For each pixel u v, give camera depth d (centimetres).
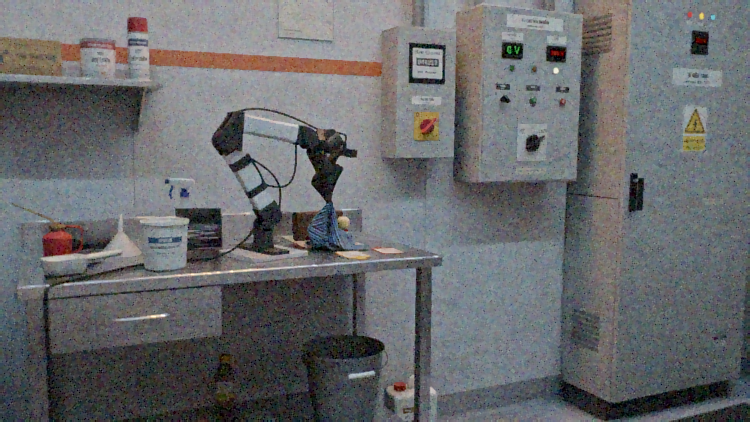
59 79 205.7
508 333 316.1
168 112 243.0
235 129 205.6
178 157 245.9
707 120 307.5
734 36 309.7
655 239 300.9
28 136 225.0
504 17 274.7
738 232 323.4
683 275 310.4
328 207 231.5
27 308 173.5
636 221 295.0
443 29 271.3
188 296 187.8
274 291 266.1
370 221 280.7
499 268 310.5
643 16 285.6
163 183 244.6
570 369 323.7
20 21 220.9
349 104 271.9
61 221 229.4
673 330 311.1
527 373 323.1
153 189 243.3
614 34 291.2
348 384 228.5
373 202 280.5
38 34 223.4
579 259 315.5
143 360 247.5
